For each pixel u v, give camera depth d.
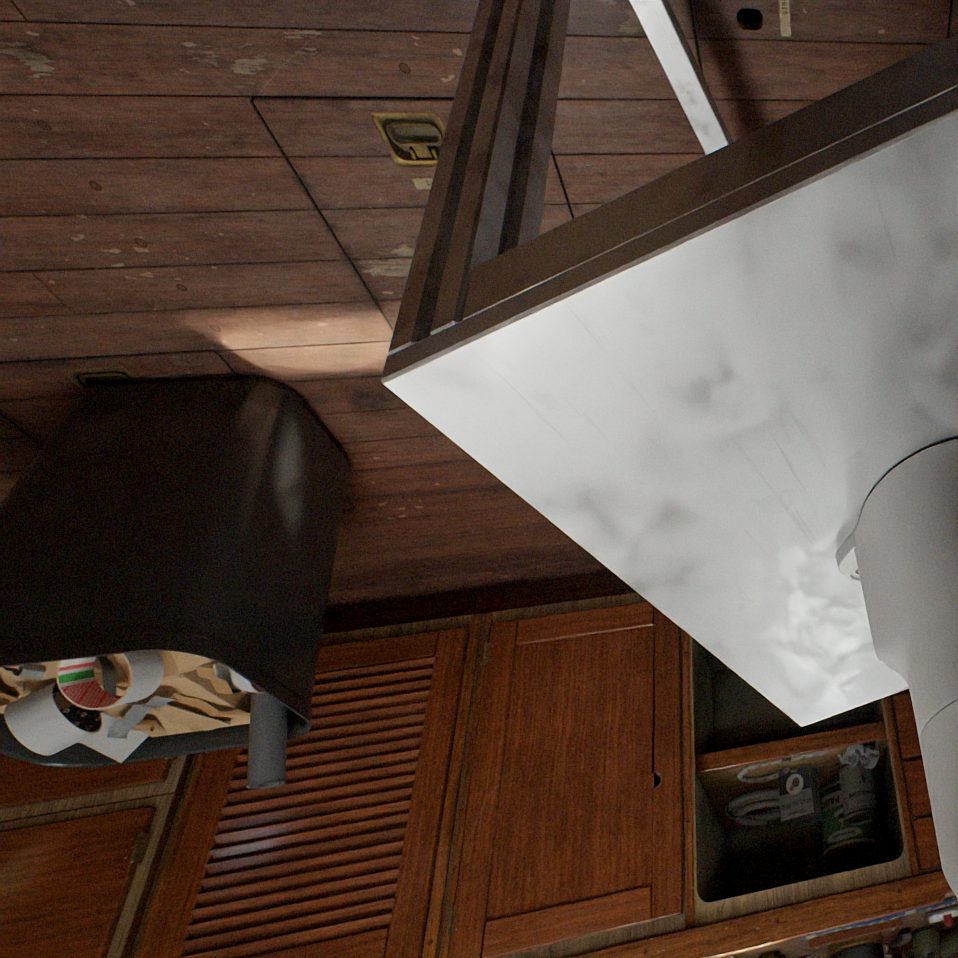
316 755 1.438
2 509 0.984
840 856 1.891
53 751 0.966
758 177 0.295
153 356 1.112
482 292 0.319
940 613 0.393
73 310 1.034
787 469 0.410
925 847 1.489
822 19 0.960
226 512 1.038
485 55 0.436
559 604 1.681
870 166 0.282
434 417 0.328
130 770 1.384
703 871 1.583
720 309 0.317
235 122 0.903
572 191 1.060
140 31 0.817
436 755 1.465
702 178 0.307
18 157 0.882
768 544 0.462
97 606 0.929
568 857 1.405
